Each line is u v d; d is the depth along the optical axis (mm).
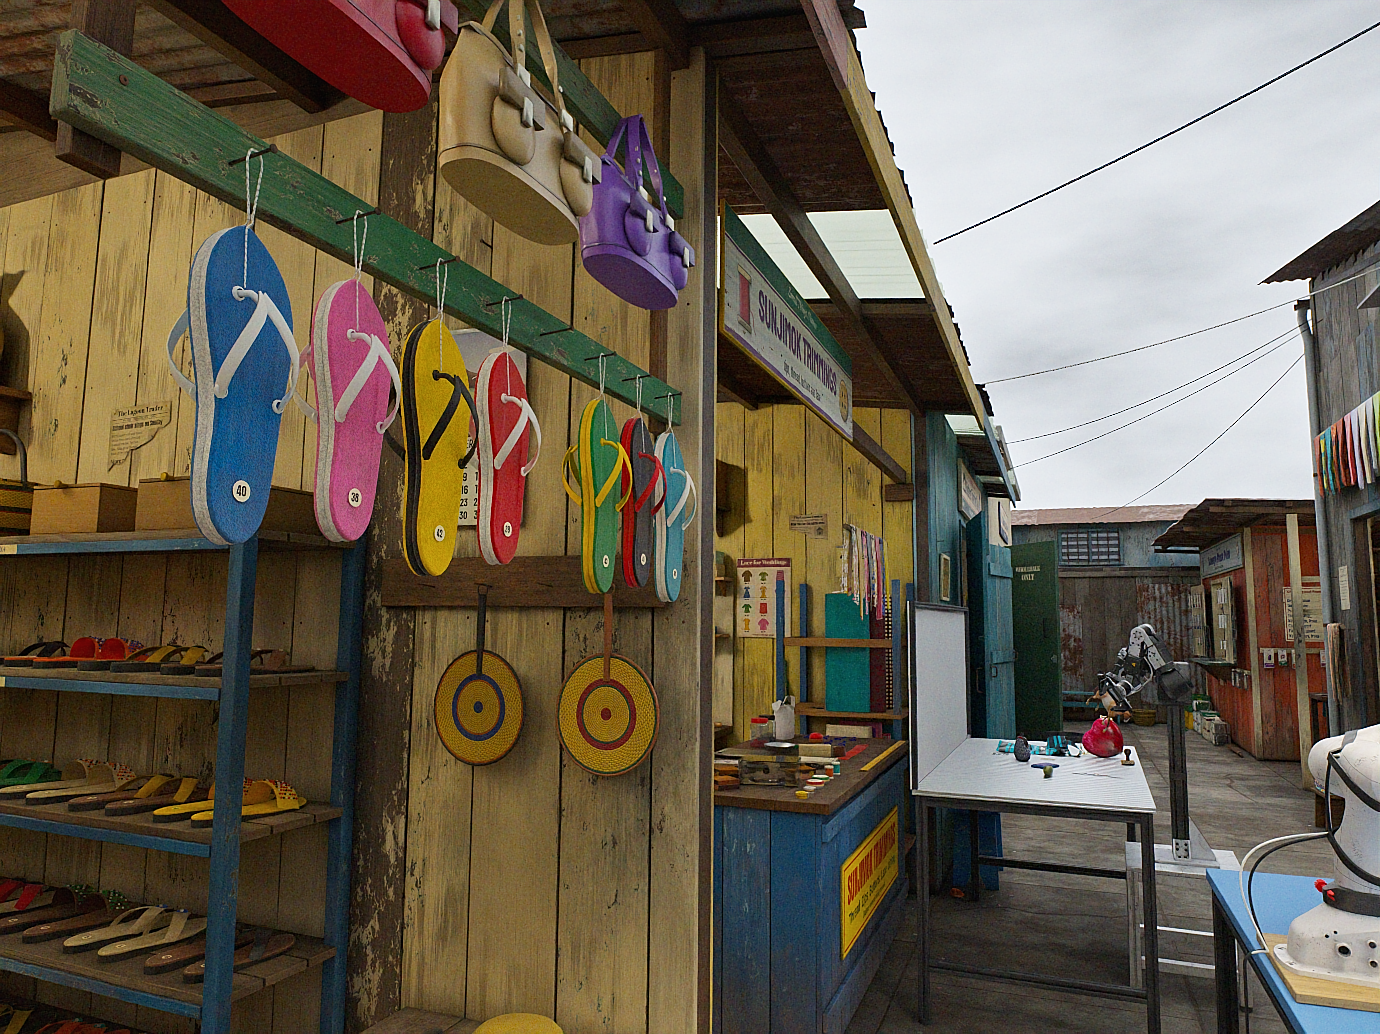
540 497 1837
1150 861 2922
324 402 838
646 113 1847
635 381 1535
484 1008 1757
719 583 5162
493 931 1768
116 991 1675
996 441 6286
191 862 2079
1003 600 8073
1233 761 9196
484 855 1794
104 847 2191
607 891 1691
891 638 4658
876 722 4643
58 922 1920
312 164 2182
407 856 1864
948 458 5787
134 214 2409
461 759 1775
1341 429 5861
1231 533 10267
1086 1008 3277
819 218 2729
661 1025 1624
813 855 2793
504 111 1021
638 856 1676
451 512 988
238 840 1647
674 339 1766
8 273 2589
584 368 1368
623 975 1661
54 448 2421
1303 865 5226
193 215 2321
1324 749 1625
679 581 1575
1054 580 9549
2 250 2614
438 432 936
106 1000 2135
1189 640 12590
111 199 2452
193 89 2366
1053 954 3821
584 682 1698
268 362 762
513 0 1127
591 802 1723
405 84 905
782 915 2808
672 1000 1621
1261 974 1693
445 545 976
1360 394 5808
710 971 1685
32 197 2633
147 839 1686
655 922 1649
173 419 2264
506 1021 1512
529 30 1251
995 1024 3146
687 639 1687
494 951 1762
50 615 2353
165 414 2272
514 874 1764
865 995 3390
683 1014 1611
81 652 2123
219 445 713
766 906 2829
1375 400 5229
